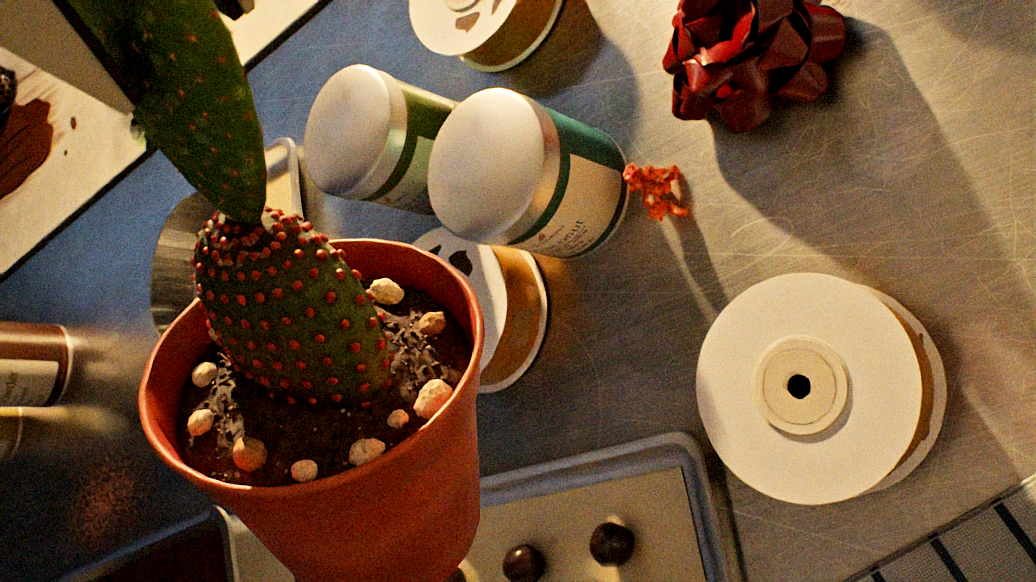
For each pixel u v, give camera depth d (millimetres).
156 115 129
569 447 565
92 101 1070
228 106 122
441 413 148
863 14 476
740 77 468
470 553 603
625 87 570
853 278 463
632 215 555
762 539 478
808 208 483
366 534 160
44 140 1143
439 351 168
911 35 458
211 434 159
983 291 423
